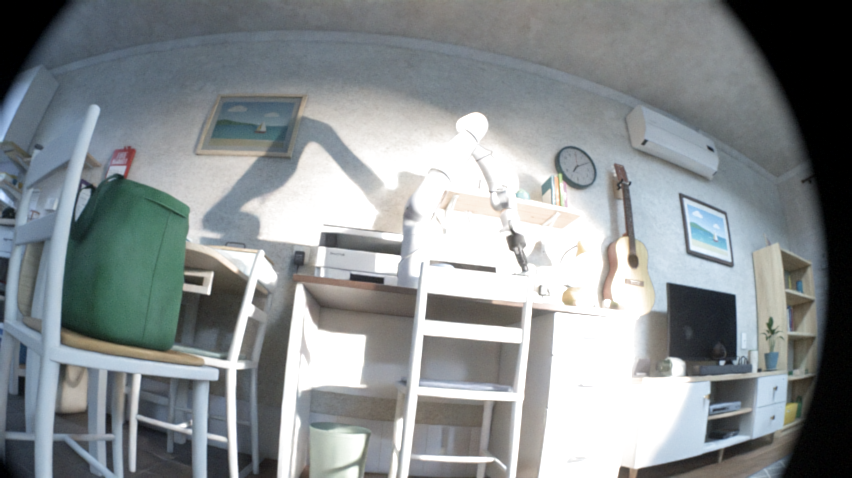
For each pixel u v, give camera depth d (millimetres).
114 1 1438
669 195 2050
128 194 549
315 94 1959
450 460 1191
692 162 1982
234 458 1022
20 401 1050
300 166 1860
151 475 973
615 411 1155
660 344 1831
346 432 1441
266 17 1870
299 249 1739
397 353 1655
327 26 1975
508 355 1584
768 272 1853
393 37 2039
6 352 442
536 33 1829
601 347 1197
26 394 802
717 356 1576
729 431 1451
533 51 1987
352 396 1659
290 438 1157
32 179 468
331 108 1945
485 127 1360
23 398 1108
